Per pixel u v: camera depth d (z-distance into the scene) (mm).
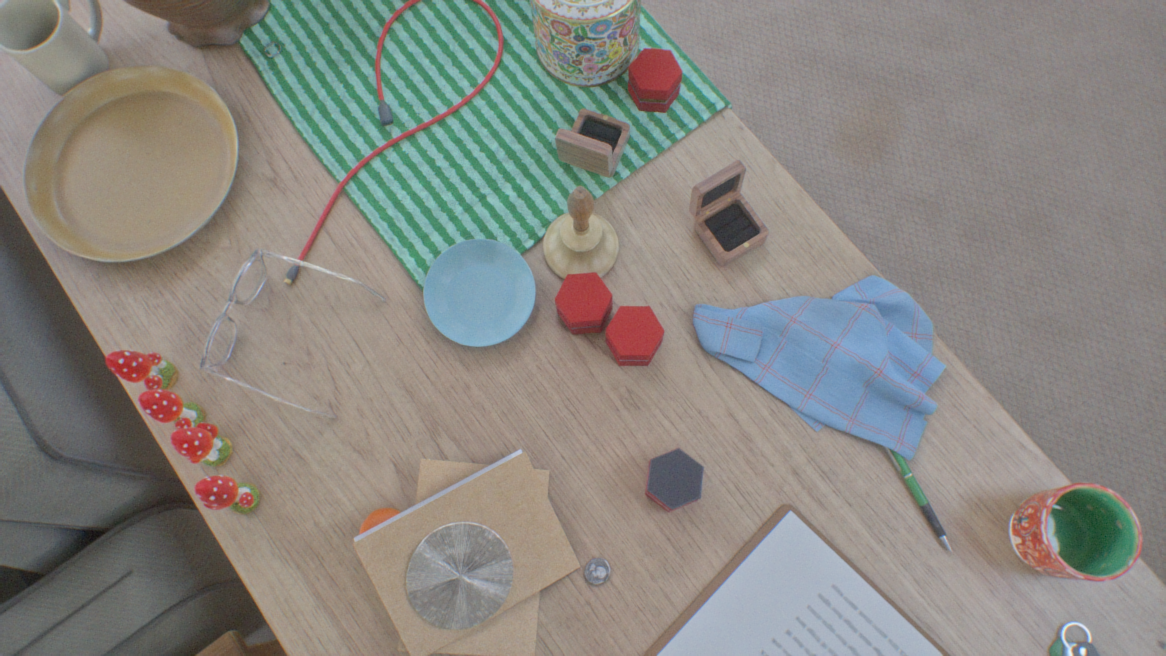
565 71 975
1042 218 1733
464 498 821
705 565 852
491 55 1012
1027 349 1661
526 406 901
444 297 927
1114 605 830
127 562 999
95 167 986
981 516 856
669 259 941
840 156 1785
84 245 955
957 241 1726
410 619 809
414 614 810
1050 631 825
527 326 925
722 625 832
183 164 983
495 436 894
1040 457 870
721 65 1852
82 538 1088
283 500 883
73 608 986
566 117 987
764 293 926
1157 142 1770
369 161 980
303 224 966
